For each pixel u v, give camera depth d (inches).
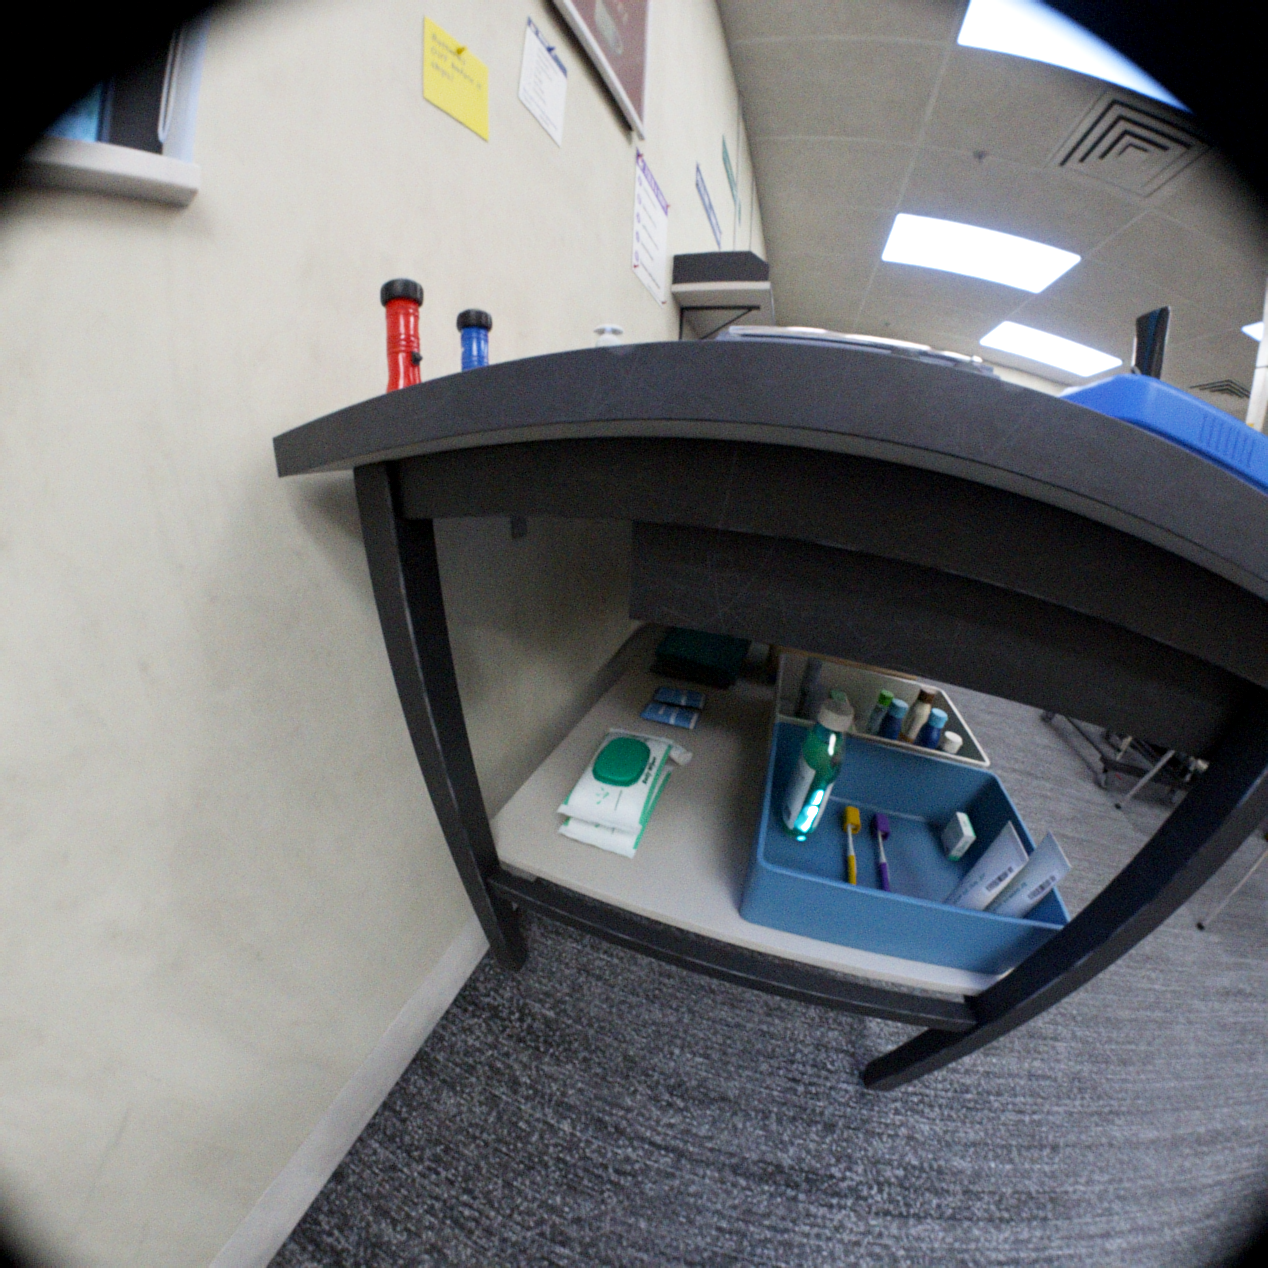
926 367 3.22
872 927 12.99
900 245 56.72
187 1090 6.66
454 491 8.45
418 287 7.02
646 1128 16.15
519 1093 17.39
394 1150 13.60
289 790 10.94
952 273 60.14
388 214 6.99
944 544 5.54
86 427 3.57
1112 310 41.72
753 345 3.83
